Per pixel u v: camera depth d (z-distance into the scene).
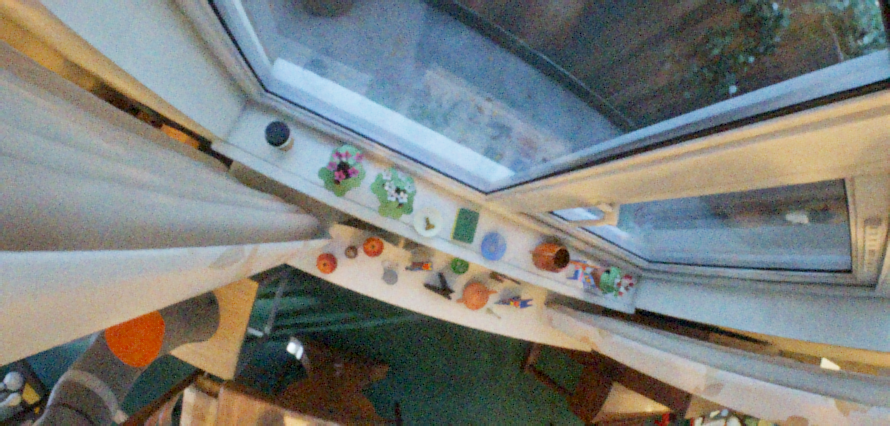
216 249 0.196
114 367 0.260
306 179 0.679
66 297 0.051
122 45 0.195
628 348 0.703
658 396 0.934
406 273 0.942
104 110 0.224
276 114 0.652
